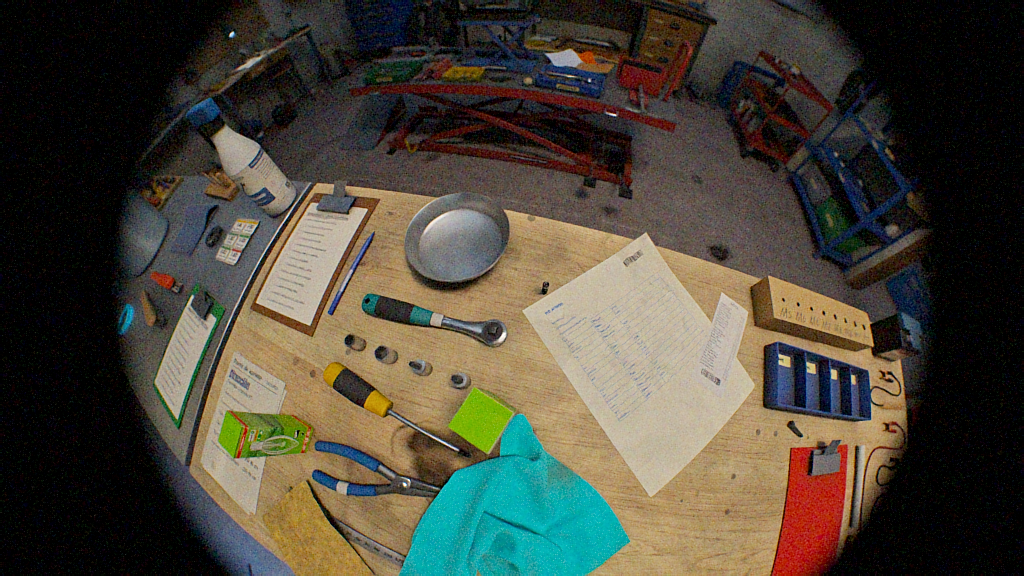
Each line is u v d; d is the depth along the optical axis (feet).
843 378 0.902
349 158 5.592
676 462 0.846
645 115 3.191
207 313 1.031
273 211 1.270
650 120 3.541
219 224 1.323
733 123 6.798
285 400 0.901
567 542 0.729
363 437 0.872
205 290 1.103
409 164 5.398
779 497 0.736
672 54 5.836
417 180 5.179
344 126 6.253
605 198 5.014
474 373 0.993
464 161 5.401
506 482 0.807
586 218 4.796
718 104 7.232
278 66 6.111
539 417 0.931
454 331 1.058
